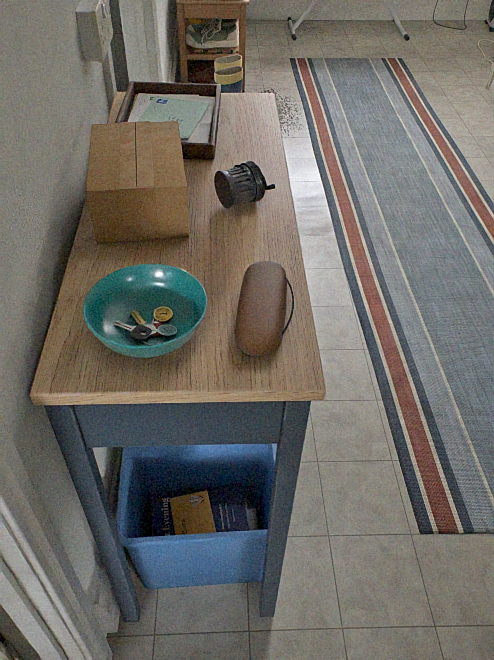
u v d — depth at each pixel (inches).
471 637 47.96
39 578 30.13
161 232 33.43
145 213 32.31
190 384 26.11
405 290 78.31
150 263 32.21
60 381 26.07
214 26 113.09
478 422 63.04
